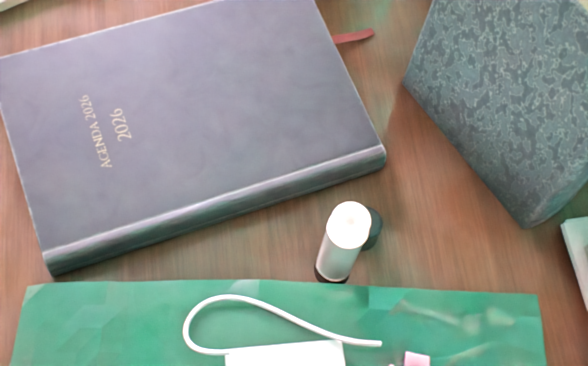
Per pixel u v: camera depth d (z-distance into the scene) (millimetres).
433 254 620
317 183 614
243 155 609
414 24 704
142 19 650
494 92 574
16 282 585
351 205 526
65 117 610
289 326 532
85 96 618
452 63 600
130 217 582
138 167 598
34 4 681
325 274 585
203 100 625
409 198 637
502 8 521
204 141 611
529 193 600
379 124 661
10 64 624
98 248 574
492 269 619
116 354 534
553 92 520
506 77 554
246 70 639
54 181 589
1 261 591
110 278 592
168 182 596
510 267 621
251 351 518
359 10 705
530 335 545
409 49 693
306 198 630
